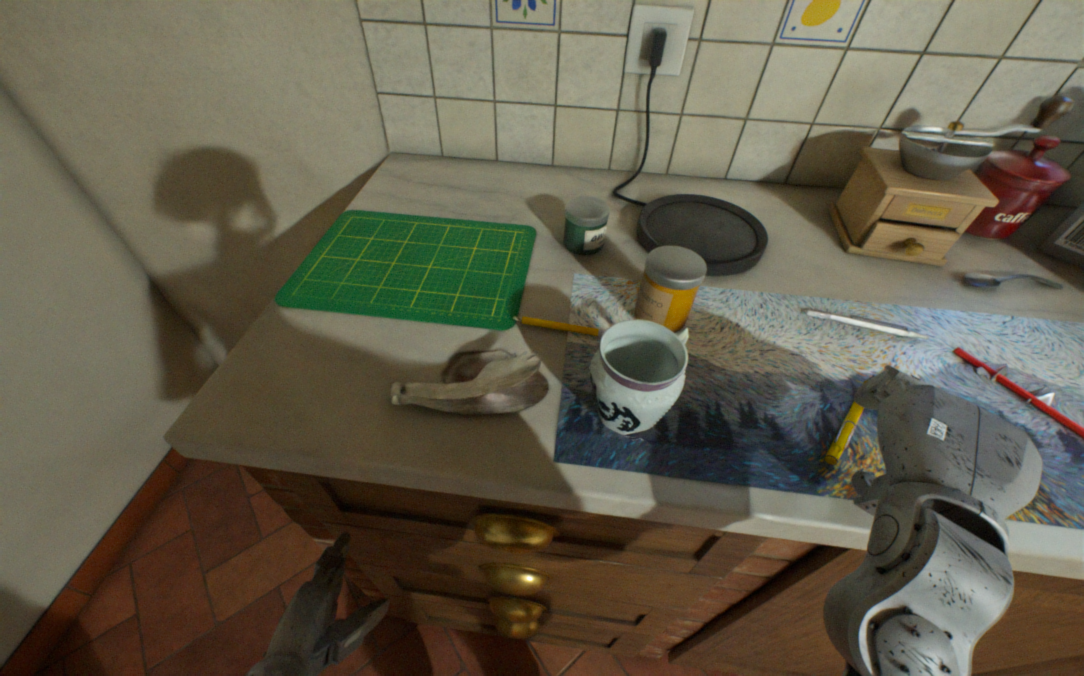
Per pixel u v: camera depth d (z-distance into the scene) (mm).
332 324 517
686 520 395
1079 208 604
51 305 961
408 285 564
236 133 848
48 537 1004
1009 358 502
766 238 619
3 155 855
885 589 247
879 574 260
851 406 444
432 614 955
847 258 629
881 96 661
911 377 343
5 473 912
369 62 727
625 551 515
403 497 503
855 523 372
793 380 474
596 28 646
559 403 448
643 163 755
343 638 435
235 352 485
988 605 228
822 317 536
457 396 416
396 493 497
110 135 886
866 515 376
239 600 1111
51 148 926
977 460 277
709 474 398
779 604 581
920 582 238
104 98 831
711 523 393
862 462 409
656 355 424
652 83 687
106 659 1023
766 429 432
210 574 1150
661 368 425
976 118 665
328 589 453
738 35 630
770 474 399
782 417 441
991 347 513
